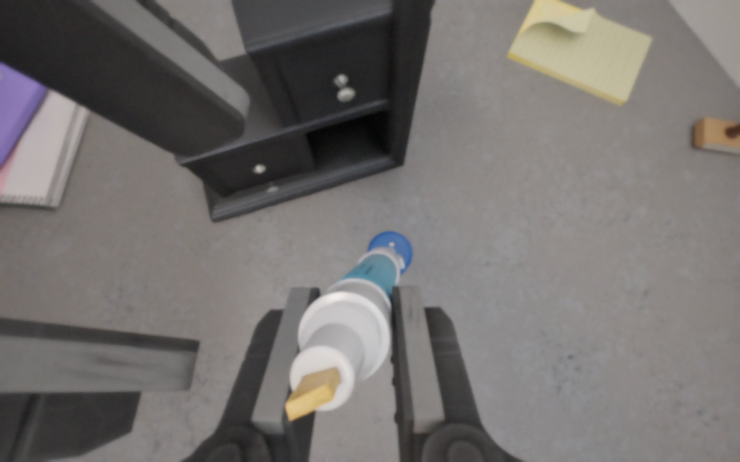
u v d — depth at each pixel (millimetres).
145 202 417
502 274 394
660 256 397
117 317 388
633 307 385
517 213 409
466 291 390
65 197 419
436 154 427
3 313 390
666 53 455
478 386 368
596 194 414
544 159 424
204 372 374
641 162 422
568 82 445
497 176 420
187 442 359
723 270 393
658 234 402
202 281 396
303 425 68
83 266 401
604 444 355
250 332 383
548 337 379
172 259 402
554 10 461
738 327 379
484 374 371
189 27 471
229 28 470
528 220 407
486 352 376
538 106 440
